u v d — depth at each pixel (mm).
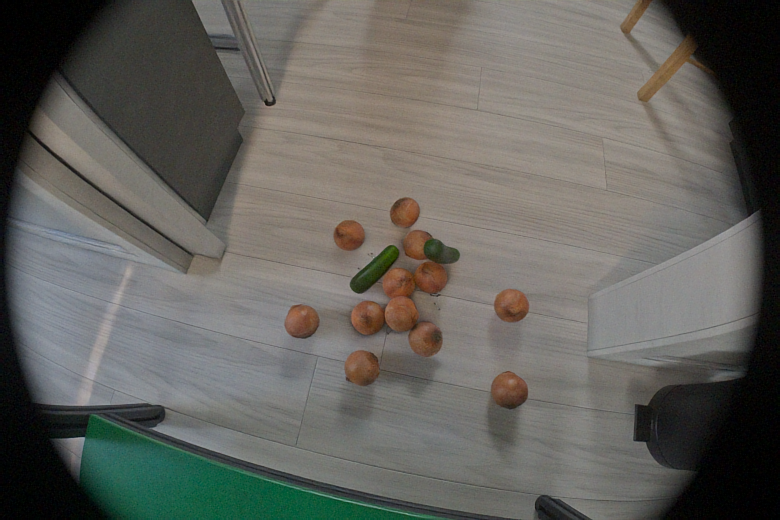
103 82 446
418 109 963
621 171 897
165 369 714
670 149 930
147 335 739
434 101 974
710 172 906
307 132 934
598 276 790
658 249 815
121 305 763
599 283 784
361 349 733
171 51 570
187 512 424
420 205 855
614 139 936
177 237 685
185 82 632
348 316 757
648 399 689
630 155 917
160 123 594
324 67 1024
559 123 951
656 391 695
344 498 442
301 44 1064
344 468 651
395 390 704
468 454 660
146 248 639
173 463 447
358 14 1120
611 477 635
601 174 892
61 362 710
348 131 935
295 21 1109
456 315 759
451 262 764
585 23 1130
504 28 1100
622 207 856
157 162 610
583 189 874
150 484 435
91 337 734
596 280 787
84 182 468
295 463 653
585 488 630
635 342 571
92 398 685
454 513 462
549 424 678
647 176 893
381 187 873
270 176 884
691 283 463
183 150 678
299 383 708
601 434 667
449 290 778
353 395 700
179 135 655
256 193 867
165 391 697
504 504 625
